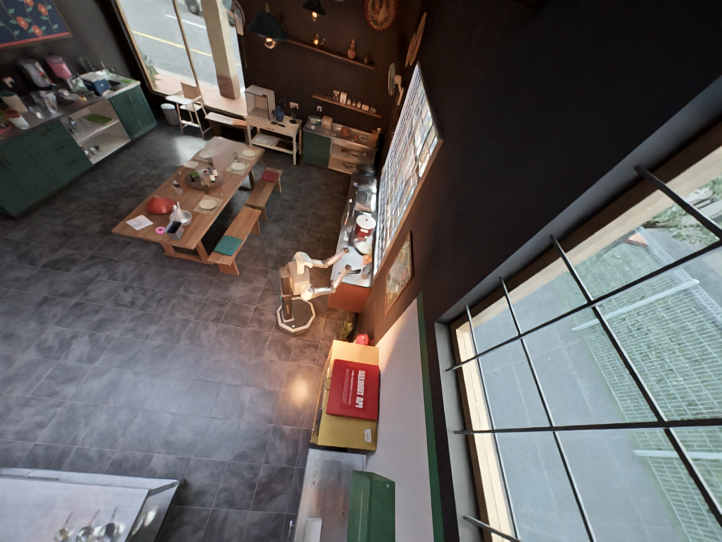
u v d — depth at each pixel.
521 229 0.714
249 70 4.650
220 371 2.742
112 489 1.532
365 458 1.805
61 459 2.073
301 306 3.182
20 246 3.047
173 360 2.699
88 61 4.063
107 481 1.931
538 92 0.760
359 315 3.540
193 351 2.799
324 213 4.784
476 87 1.211
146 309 2.951
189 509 2.074
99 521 1.446
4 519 1.373
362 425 1.681
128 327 2.790
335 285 2.548
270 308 3.333
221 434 2.417
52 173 3.472
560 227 0.631
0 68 3.121
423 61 2.679
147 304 2.988
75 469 2.058
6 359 2.376
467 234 1.011
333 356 1.919
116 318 2.816
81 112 4.095
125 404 2.383
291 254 3.980
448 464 0.829
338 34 4.130
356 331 3.429
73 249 3.182
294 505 2.238
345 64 4.448
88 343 2.609
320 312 3.475
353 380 1.766
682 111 0.410
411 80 3.038
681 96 0.411
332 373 1.761
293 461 2.423
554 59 0.721
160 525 1.865
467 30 1.502
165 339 2.805
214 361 2.788
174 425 2.375
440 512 0.817
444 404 0.930
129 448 2.208
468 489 0.785
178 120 5.349
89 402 2.330
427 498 0.909
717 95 0.389
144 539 1.805
